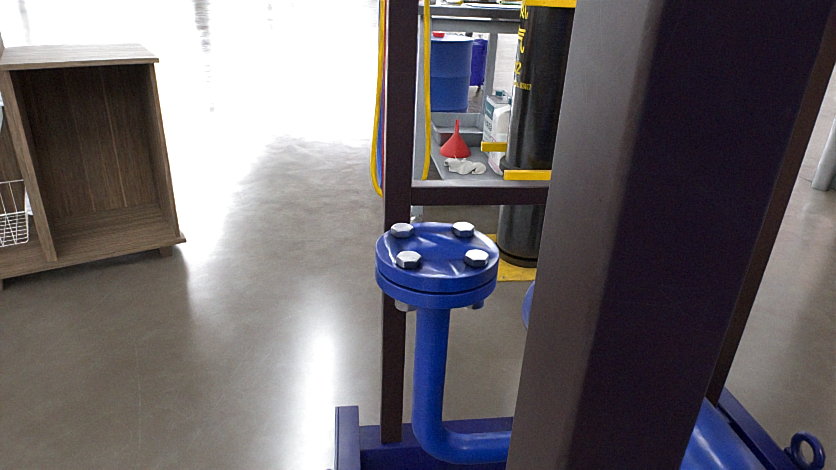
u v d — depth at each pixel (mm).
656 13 98
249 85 4446
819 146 3524
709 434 591
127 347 1352
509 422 1051
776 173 115
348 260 1818
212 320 1474
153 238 1752
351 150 2939
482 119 2770
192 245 1863
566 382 139
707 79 104
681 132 108
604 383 134
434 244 515
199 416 1157
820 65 786
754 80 105
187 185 2368
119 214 1906
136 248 1689
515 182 826
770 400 1281
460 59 2990
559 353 143
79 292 1566
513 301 1633
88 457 1043
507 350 1416
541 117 1600
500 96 2343
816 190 2706
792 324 1584
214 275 1690
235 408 1183
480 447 613
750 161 113
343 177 2548
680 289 125
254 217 2096
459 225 538
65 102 1745
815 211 2437
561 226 141
